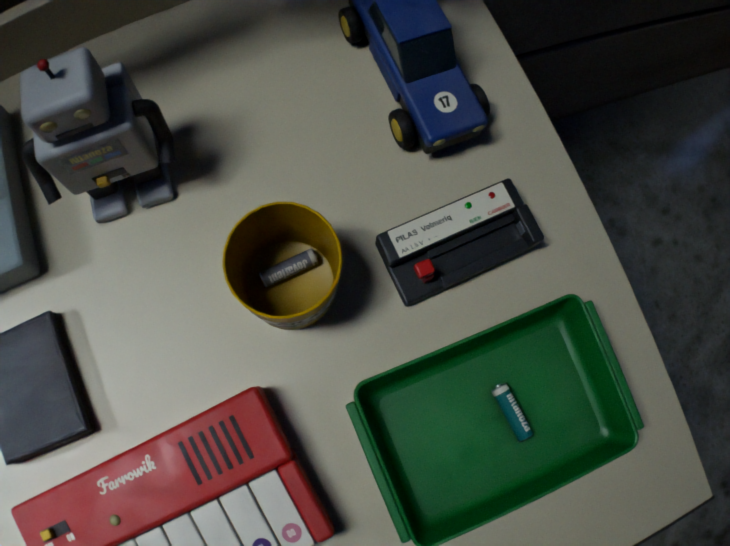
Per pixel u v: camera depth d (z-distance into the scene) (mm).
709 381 1387
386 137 543
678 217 1476
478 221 503
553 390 498
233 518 436
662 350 1398
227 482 435
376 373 498
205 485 433
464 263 509
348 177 533
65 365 467
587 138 1508
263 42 559
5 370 462
